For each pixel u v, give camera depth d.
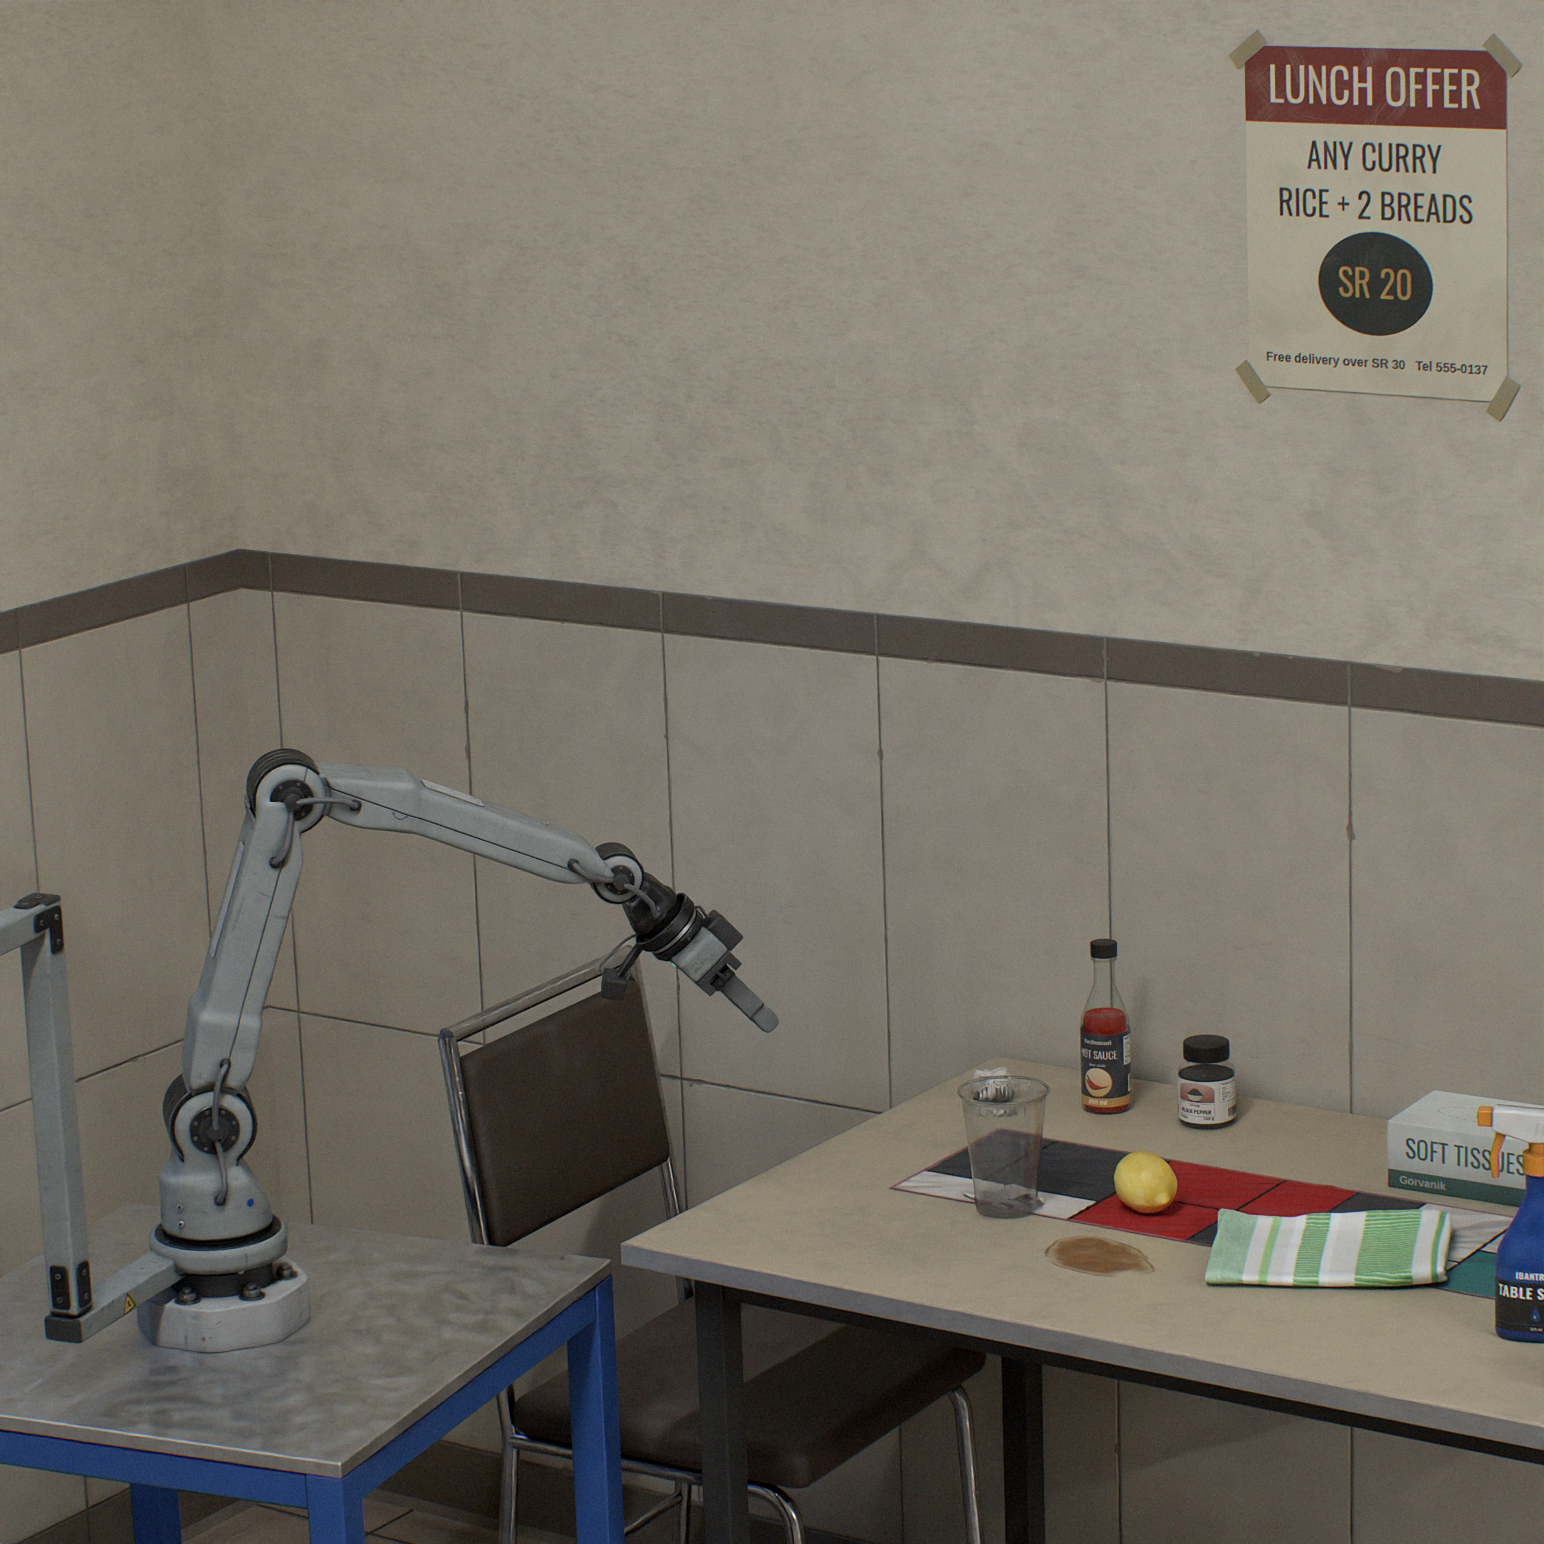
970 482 5.021
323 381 5.523
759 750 5.269
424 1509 5.833
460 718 5.516
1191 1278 4.417
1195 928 4.982
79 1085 5.523
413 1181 5.728
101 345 5.413
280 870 4.428
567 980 5.083
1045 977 5.110
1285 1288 4.380
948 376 5.007
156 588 5.542
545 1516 5.726
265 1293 4.511
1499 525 4.663
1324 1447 5.034
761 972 5.338
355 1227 5.803
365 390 5.488
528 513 5.386
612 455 5.296
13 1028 5.415
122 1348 4.501
